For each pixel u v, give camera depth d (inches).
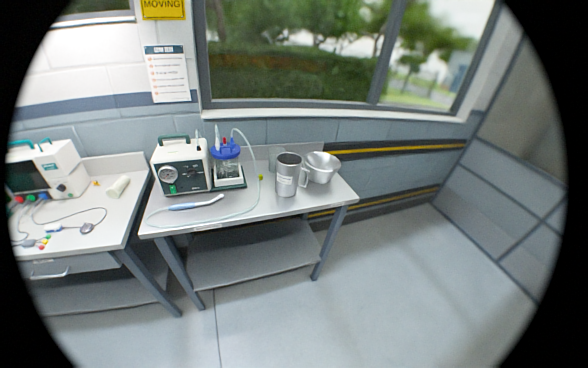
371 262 60.98
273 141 41.80
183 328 40.66
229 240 48.86
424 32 834.77
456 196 76.27
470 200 70.63
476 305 48.78
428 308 48.72
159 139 27.76
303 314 46.71
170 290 47.47
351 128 46.41
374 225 74.88
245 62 163.70
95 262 23.06
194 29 28.17
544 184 46.04
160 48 25.24
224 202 30.27
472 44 910.75
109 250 23.22
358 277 56.36
